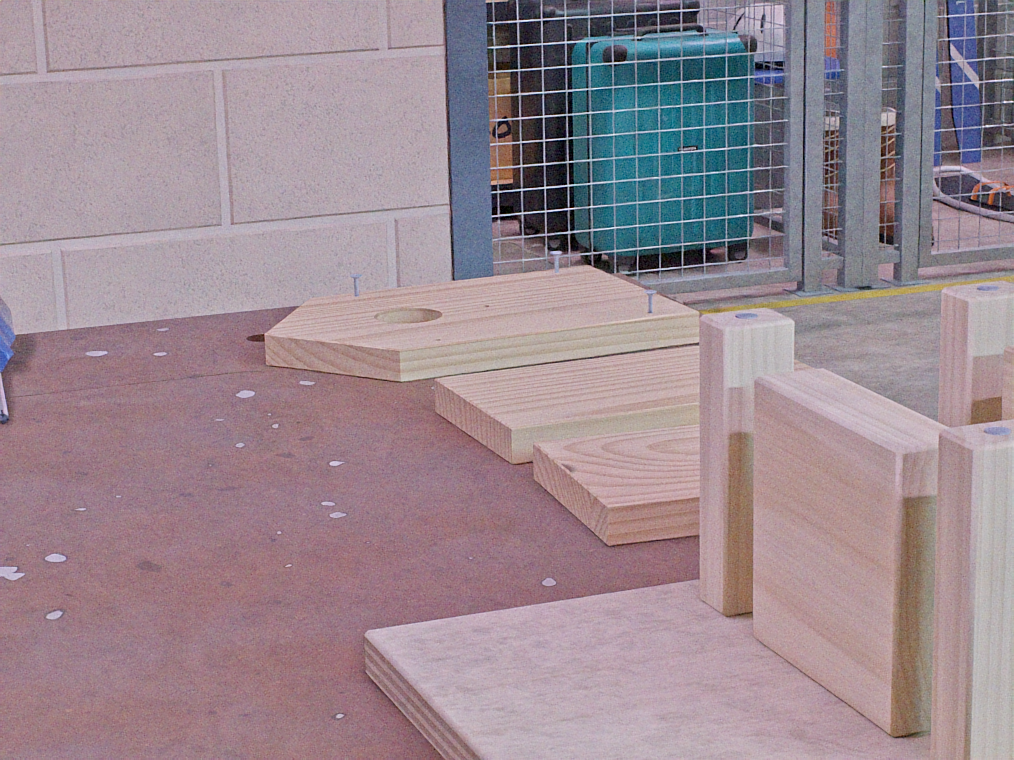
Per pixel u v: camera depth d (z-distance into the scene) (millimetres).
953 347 900
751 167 5374
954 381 903
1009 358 865
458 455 1150
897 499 752
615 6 5487
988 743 732
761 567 847
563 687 822
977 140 6622
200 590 976
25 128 2778
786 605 833
